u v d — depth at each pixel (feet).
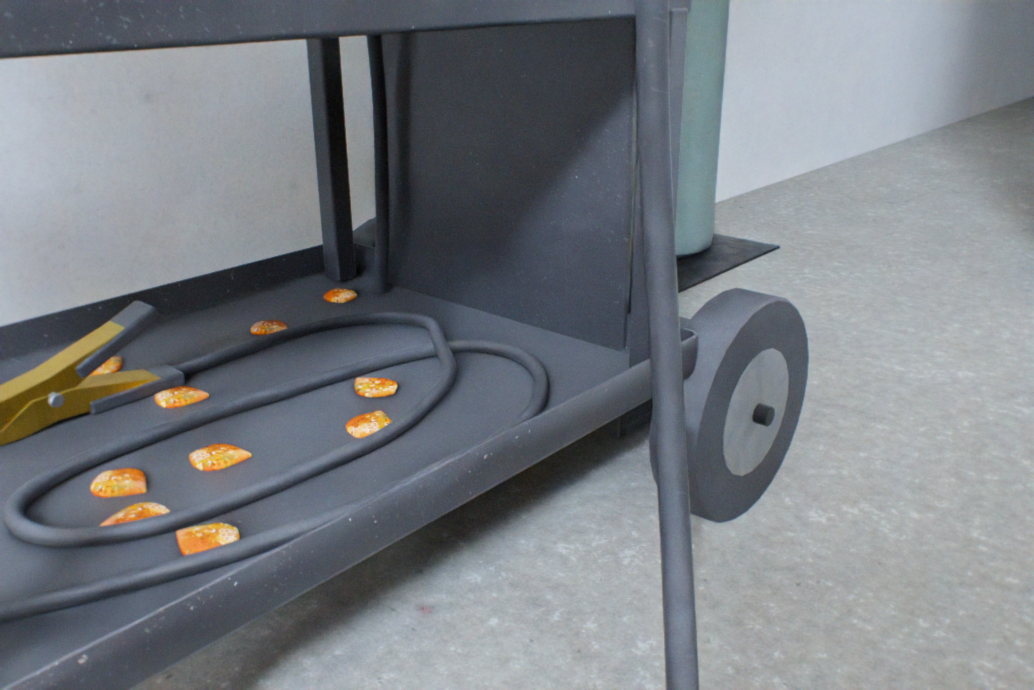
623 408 2.249
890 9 8.042
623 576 2.529
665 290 1.873
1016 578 2.510
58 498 1.905
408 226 3.059
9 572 1.670
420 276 3.089
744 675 2.171
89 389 2.235
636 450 3.193
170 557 1.710
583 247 2.607
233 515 1.842
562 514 2.819
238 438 2.146
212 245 3.710
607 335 2.638
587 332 2.683
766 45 6.603
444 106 2.805
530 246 2.735
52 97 3.132
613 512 2.828
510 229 2.768
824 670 2.185
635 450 3.193
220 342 2.706
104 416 2.257
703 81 4.866
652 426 2.531
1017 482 2.979
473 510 2.843
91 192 3.304
